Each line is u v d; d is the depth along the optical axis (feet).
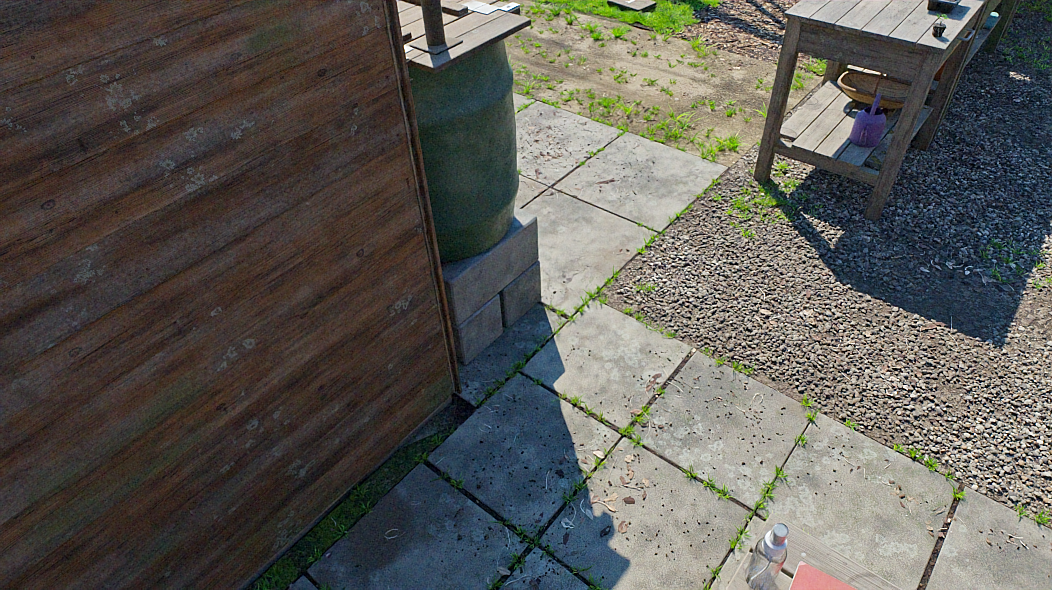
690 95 12.500
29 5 3.019
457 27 5.961
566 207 10.035
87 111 3.395
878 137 9.463
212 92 3.867
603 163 10.877
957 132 11.195
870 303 8.314
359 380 6.041
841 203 9.902
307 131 4.489
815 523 6.240
